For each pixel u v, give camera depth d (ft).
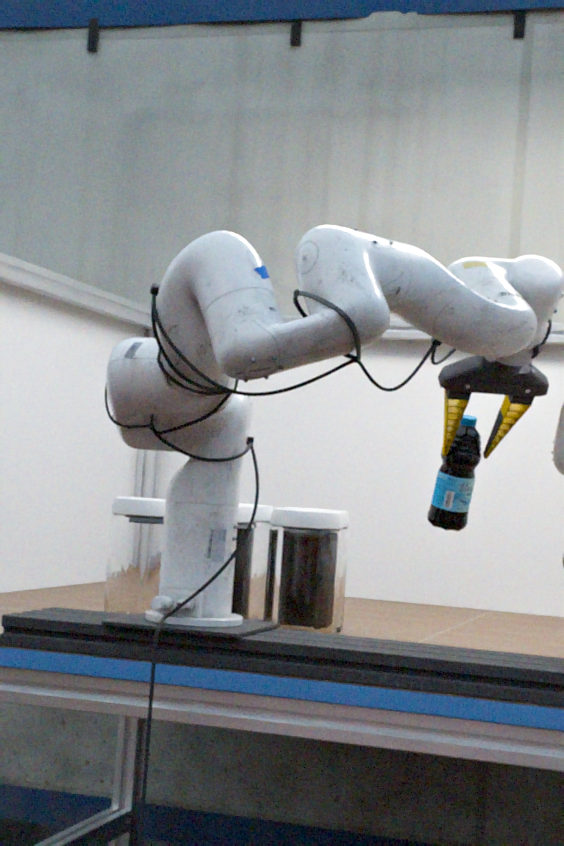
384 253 5.180
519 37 10.137
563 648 7.398
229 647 5.652
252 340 4.911
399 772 10.085
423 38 10.351
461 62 10.250
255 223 10.665
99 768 10.749
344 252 5.041
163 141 10.931
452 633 7.773
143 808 5.480
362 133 10.454
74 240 11.095
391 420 9.837
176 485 5.880
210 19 10.821
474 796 9.915
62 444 9.082
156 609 5.699
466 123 10.222
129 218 10.977
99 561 9.726
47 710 10.910
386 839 10.082
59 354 8.975
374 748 10.149
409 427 9.796
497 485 9.590
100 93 11.109
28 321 8.557
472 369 6.082
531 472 9.527
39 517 8.830
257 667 5.612
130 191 10.989
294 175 10.585
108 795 10.710
